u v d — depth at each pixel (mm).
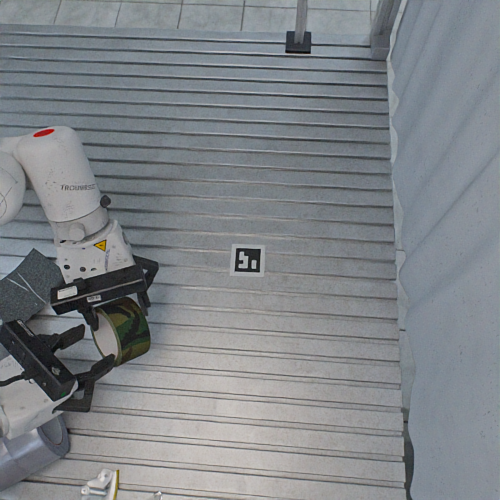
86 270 642
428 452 697
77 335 706
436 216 733
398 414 784
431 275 738
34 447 684
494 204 528
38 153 534
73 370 828
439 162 717
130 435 796
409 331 818
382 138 986
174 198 949
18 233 931
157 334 847
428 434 686
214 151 1001
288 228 916
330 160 970
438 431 646
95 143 1006
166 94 1047
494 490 487
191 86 1053
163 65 1090
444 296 654
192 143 996
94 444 782
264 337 839
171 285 893
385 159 978
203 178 964
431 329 720
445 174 682
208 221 927
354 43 1085
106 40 1112
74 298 603
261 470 770
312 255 898
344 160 969
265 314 855
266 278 880
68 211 578
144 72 1072
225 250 909
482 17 573
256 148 987
